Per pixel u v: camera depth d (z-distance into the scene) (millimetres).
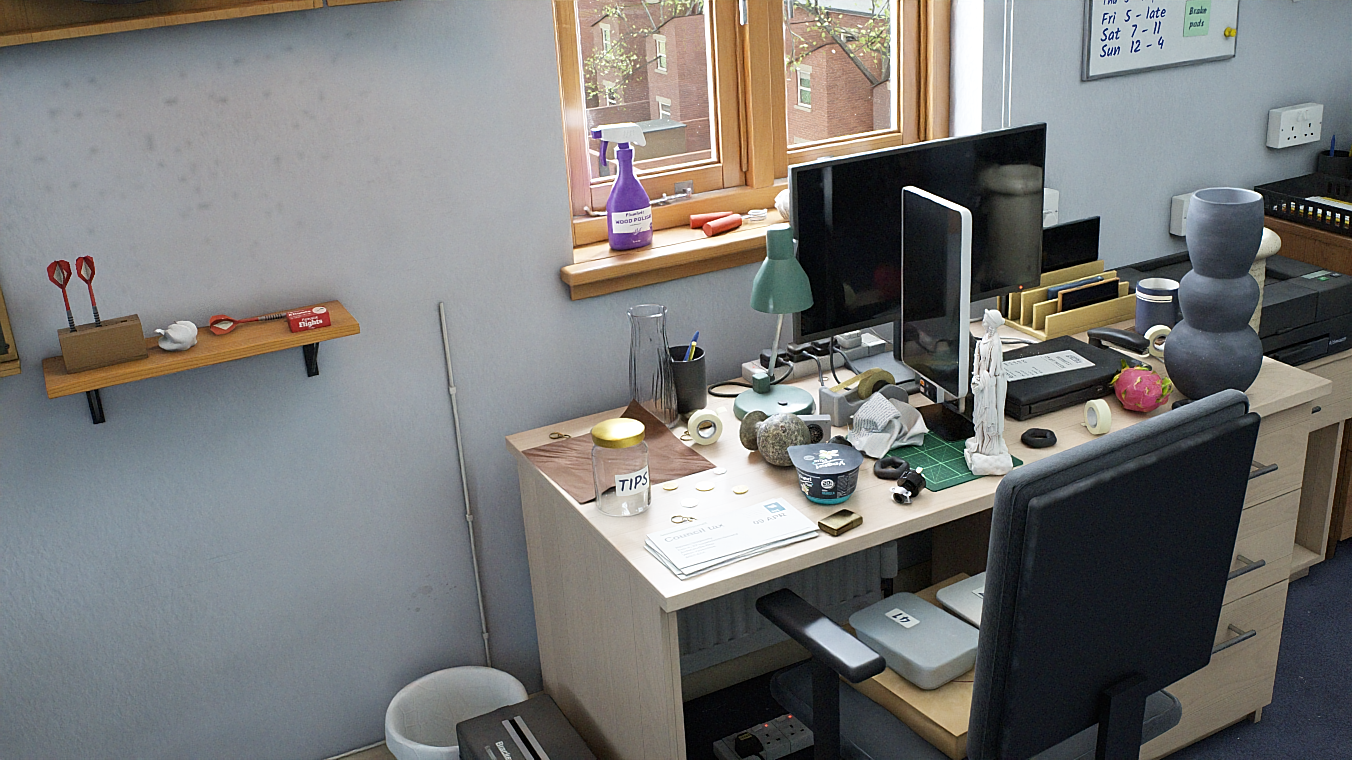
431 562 2396
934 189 2297
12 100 1852
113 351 1929
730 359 2559
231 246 2060
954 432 2152
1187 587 1712
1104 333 2408
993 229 2387
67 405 2018
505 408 2369
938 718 1835
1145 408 2163
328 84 2051
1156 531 1621
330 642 2352
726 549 1833
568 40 2347
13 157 1876
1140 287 2480
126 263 1994
